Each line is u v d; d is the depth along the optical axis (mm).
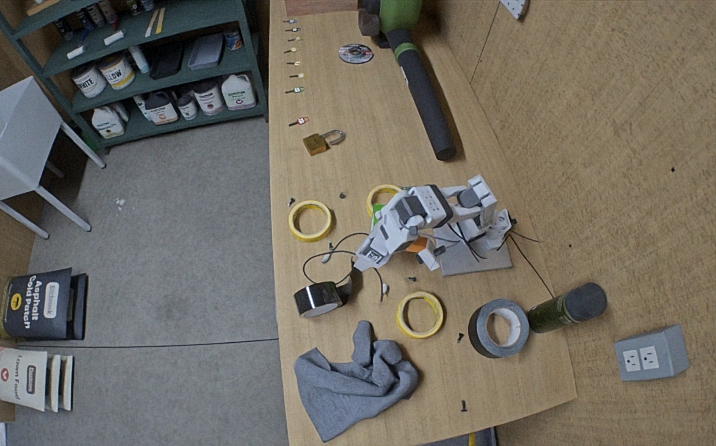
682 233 319
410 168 798
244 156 1938
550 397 568
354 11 1111
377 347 601
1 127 1338
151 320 1546
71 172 1972
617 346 416
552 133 604
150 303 1583
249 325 1536
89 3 1039
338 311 663
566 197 594
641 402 386
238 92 1801
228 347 1493
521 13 578
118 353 1472
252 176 1877
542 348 612
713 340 259
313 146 804
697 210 289
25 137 1185
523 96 679
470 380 597
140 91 1601
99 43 1325
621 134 415
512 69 695
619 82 390
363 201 763
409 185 778
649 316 388
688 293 310
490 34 747
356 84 926
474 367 607
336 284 657
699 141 268
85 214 1819
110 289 1614
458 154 815
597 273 519
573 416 575
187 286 1619
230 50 1671
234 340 1507
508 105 753
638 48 329
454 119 865
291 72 957
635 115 375
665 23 264
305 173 798
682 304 321
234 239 1719
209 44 1708
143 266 1667
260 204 1800
